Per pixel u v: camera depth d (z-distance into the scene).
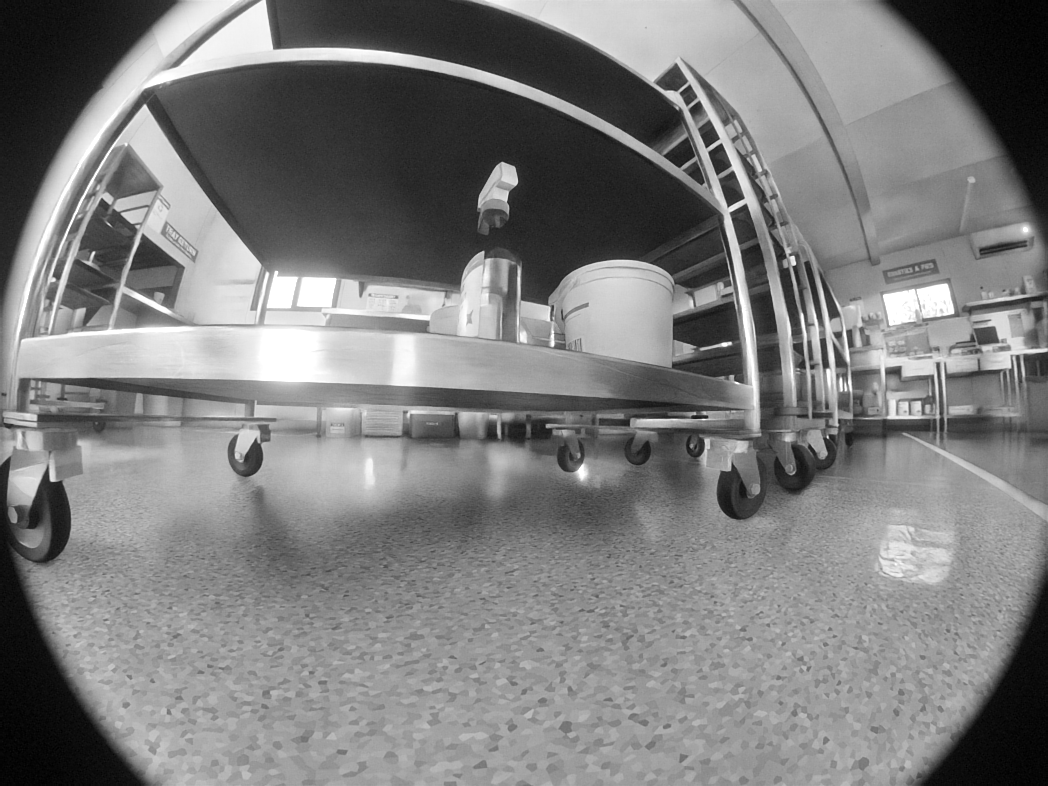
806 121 0.984
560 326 0.443
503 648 0.142
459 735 0.076
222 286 1.612
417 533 0.322
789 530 0.271
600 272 0.334
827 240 2.282
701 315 0.709
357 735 0.063
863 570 0.138
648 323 0.329
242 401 0.426
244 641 0.088
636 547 0.294
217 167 0.165
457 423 2.621
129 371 0.068
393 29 0.188
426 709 0.088
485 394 0.310
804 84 0.655
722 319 0.705
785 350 0.454
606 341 0.338
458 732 0.078
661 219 0.394
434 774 0.053
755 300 0.555
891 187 1.018
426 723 0.080
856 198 1.358
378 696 0.089
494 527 0.364
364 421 1.857
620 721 0.084
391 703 0.087
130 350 0.068
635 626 0.159
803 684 0.069
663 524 0.361
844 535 0.213
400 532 0.318
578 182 0.333
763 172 0.650
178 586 0.096
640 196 0.347
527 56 0.280
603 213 0.399
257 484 0.406
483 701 0.099
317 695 0.077
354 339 0.138
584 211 0.399
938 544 0.104
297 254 0.437
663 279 0.336
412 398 0.384
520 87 0.188
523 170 0.313
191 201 1.070
